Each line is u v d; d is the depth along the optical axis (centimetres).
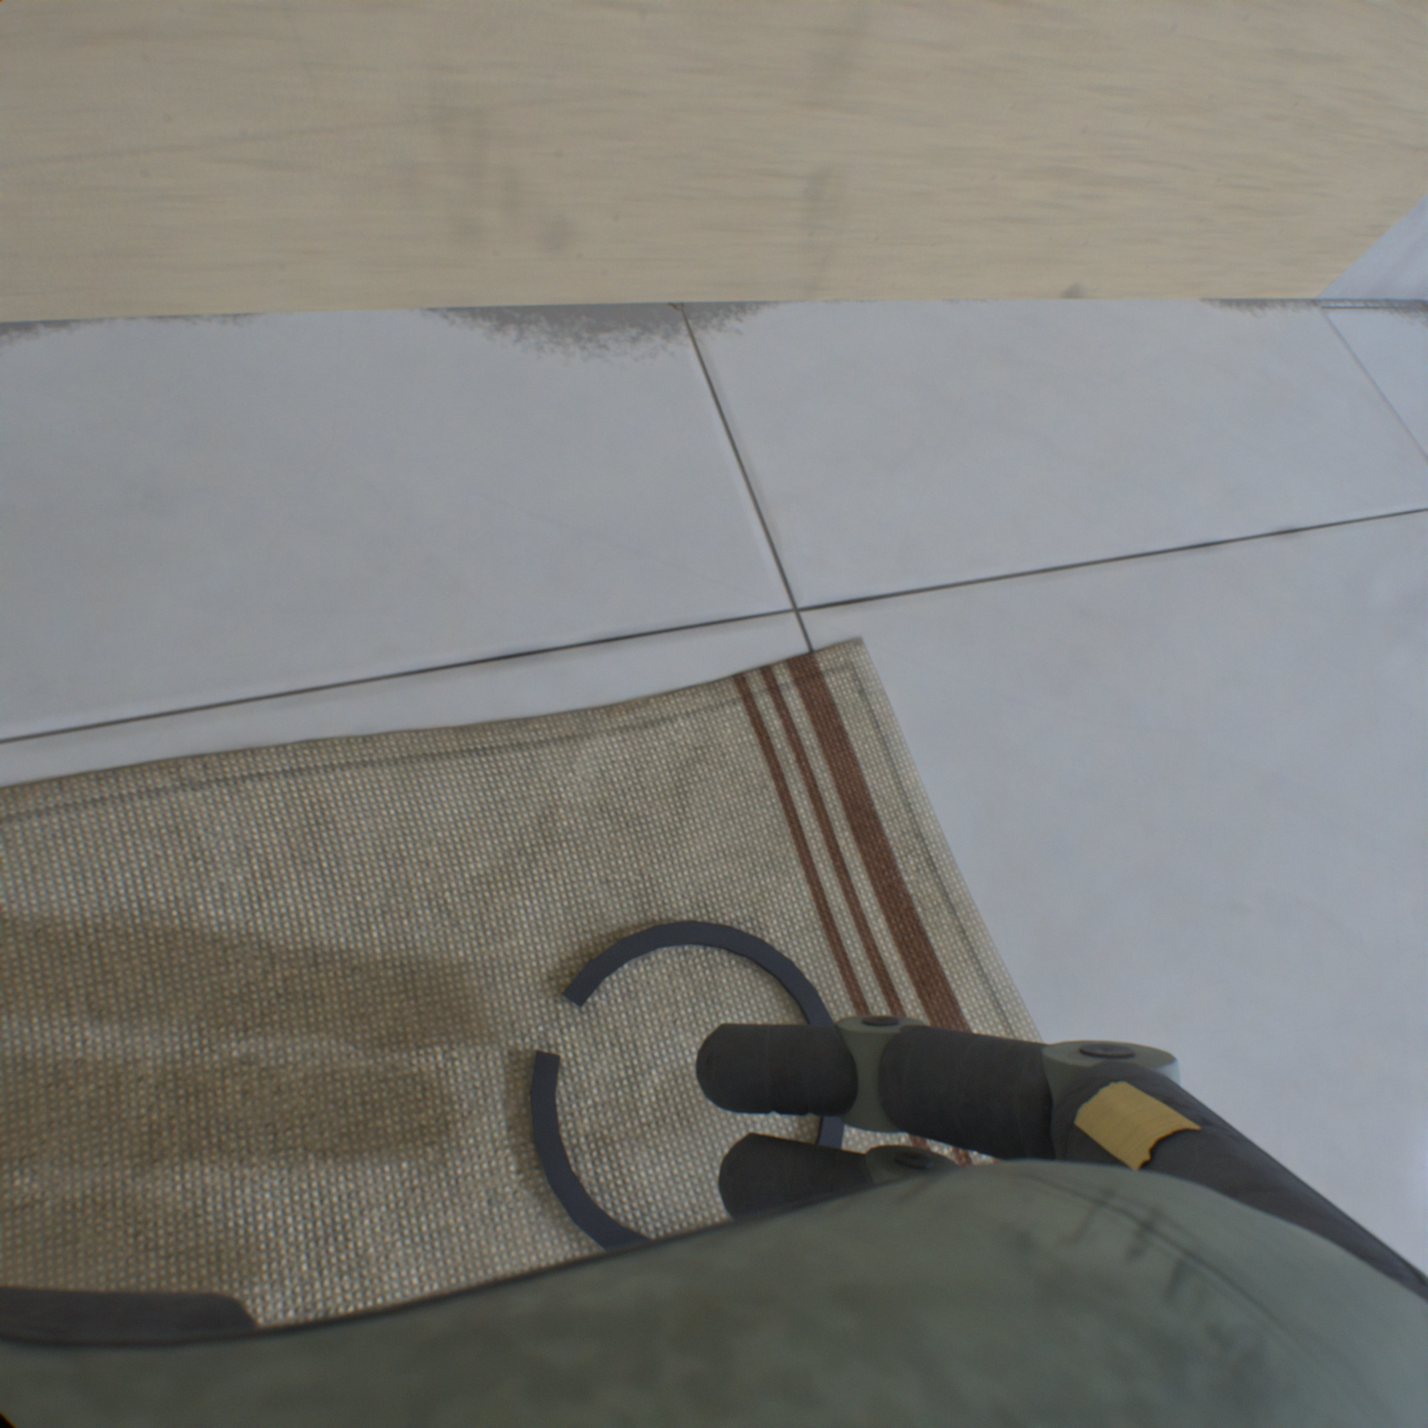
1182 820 21.5
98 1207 12.7
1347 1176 18.6
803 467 23.0
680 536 21.0
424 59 16.4
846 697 20.2
